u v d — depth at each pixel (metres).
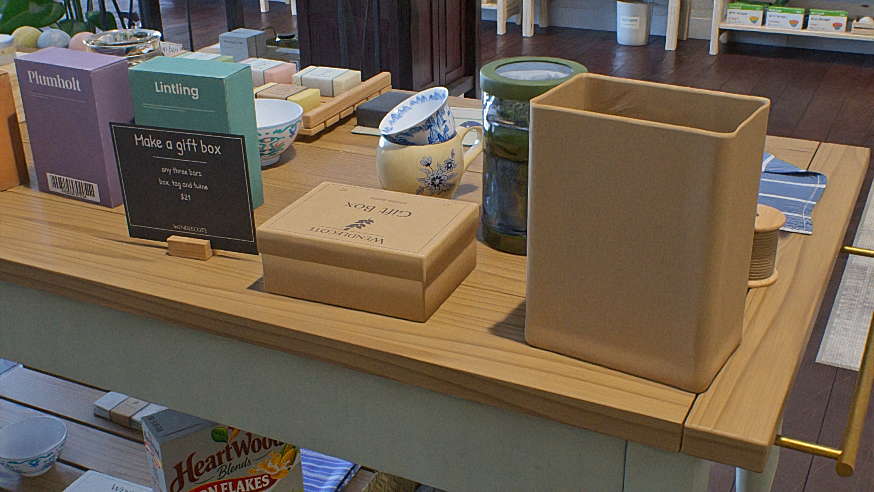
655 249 0.774
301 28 3.698
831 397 2.305
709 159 0.723
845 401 2.290
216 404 1.034
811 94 4.422
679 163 0.738
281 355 0.966
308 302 0.951
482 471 0.910
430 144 1.087
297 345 0.912
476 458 0.907
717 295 0.769
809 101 4.331
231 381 1.011
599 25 5.568
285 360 0.966
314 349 0.905
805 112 4.195
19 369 2.031
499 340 0.881
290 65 1.538
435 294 0.922
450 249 0.934
